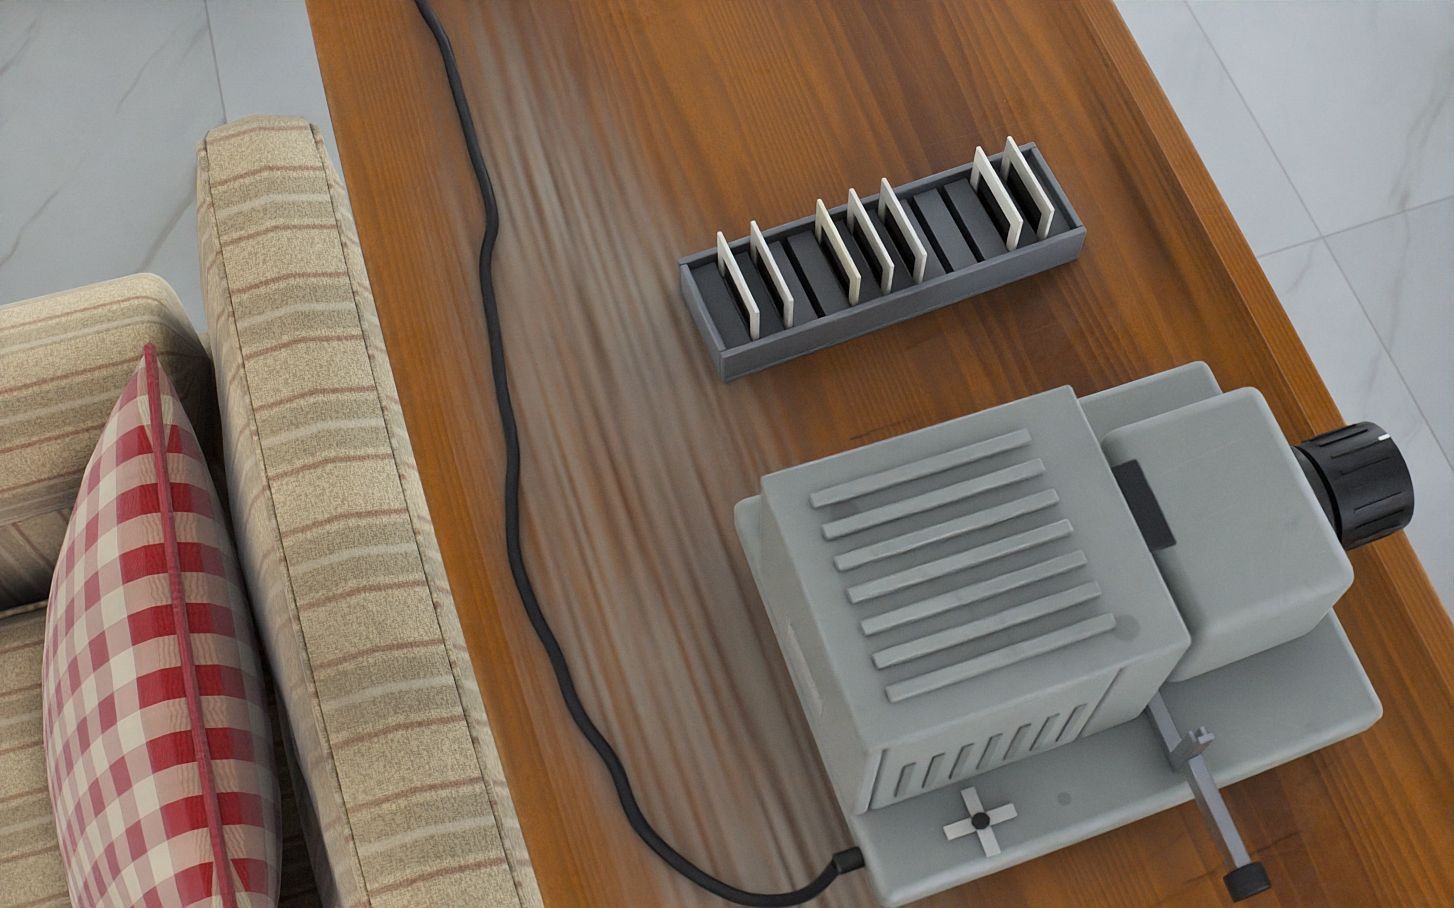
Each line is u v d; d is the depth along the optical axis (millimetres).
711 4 1039
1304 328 2068
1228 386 920
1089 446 709
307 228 1088
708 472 868
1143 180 992
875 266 913
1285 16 2346
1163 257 963
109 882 955
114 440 1047
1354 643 840
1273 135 2229
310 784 939
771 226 954
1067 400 720
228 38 2182
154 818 918
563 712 789
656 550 841
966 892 756
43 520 1279
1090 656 656
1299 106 2260
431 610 959
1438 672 834
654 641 814
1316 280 2109
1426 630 847
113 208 2022
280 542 963
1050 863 767
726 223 953
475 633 807
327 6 1015
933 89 1016
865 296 909
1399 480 773
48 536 1299
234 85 2141
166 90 2127
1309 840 781
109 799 952
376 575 957
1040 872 764
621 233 943
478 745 919
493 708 787
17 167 2042
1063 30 1049
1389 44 2333
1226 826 708
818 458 877
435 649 945
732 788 776
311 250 1078
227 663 983
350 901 871
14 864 1190
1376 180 2202
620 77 1003
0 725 1245
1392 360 2052
